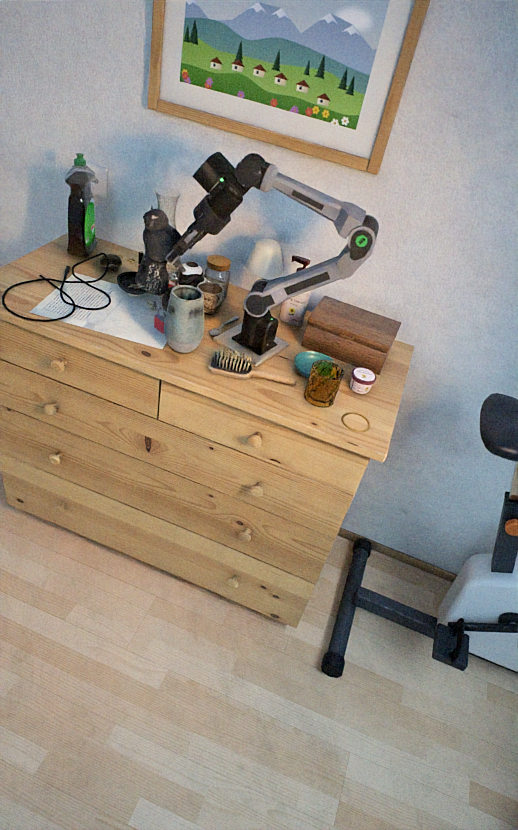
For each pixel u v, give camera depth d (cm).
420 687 171.4
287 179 113.5
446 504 185.0
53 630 164.8
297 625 169.4
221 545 159.4
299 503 138.0
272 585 162.0
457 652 150.7
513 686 176.9
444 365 156.2
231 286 161.9
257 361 133.0
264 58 126.1
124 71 139.8
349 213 112.0
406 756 155.1
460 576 163.3
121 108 145.6
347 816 141.3
